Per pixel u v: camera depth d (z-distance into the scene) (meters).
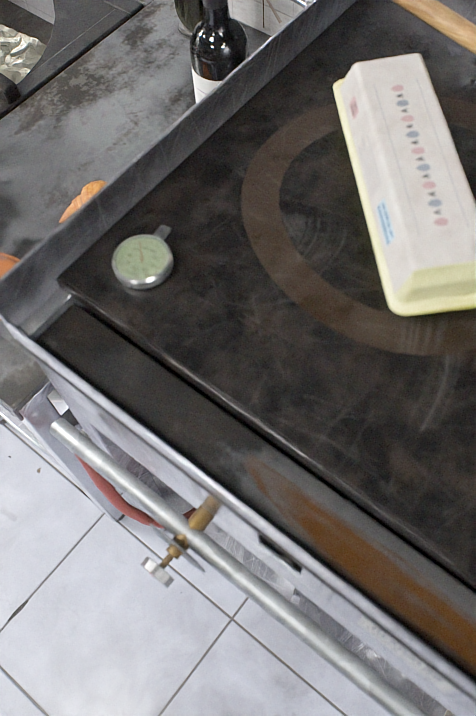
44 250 0.611
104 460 0.721
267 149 0.712
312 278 0.632
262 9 1.099
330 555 0.540
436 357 0.587
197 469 0.552
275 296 0.624
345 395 0.574
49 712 1.187
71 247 0.641
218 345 0.603
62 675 1.215
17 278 0.603
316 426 0.562
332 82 0.755
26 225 0.938
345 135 0.673
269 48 0.726
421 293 0.564
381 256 0.599
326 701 1.175
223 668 1.208
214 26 0.787
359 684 0.612
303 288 0.627
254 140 0.719
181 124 0.674
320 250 0.647
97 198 0.631
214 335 0.608
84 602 1.273
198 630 1.240
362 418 0.563
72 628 1.252
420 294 0.565
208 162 0.707
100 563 1.305
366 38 0.788
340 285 0.627
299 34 0.760
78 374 0.628
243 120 0.734
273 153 0.709
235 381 0.585
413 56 0.666
